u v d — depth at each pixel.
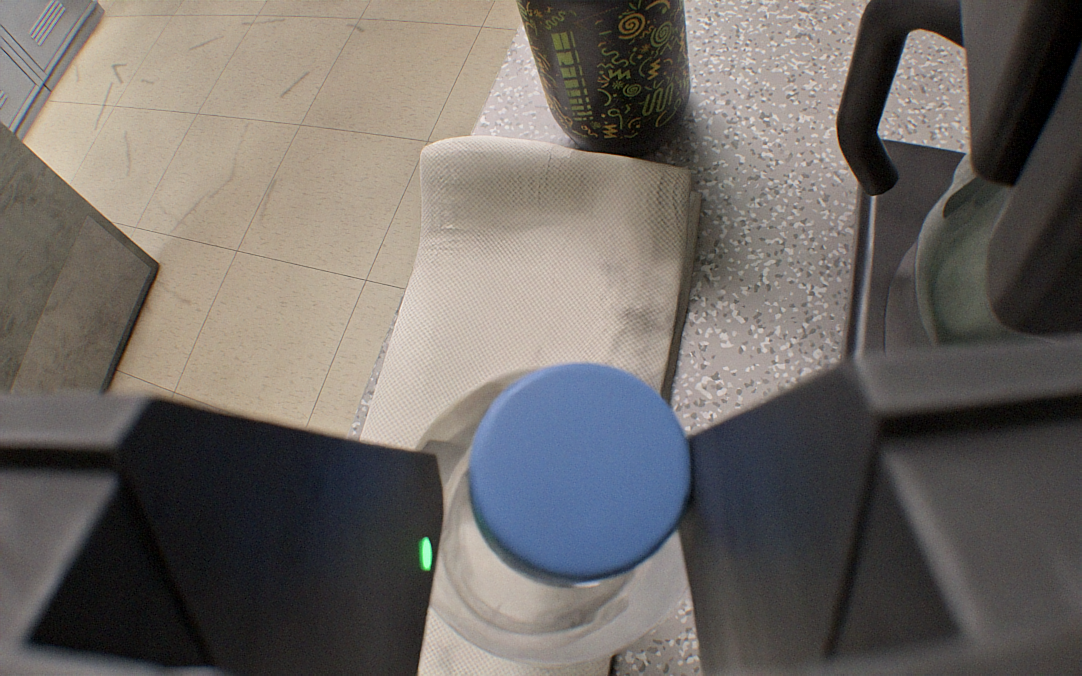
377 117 1.614
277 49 1.771
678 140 0.416
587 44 0.329
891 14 0.214
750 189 0.397
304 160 1.606
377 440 0.367
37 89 1.864
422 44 1.678
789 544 0.053
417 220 1.488
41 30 1.817
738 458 0.072
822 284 0.369
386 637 0.087
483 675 0.316
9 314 1.192
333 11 1.787
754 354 0.362
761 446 0.062
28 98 1.842
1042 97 0.091
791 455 0.052
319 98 1.672
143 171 1.700
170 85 1.806
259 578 0.054
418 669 0.101
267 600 0.055
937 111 0.396
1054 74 0.086
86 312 1.376
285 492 0.061
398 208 1.508
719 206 0.396
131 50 1.911
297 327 1.443
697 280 0.382
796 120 0.409
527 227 0.392
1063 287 0.091
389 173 1.547
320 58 1.725
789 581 0.053
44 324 1.276
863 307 0.324
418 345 0.380
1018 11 0.086
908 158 0.347
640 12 0.317
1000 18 0.095
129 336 1.515
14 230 1.174
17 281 1.200
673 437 0.105
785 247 0.380
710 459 0.089
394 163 1.555
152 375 1.465
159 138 1.734
